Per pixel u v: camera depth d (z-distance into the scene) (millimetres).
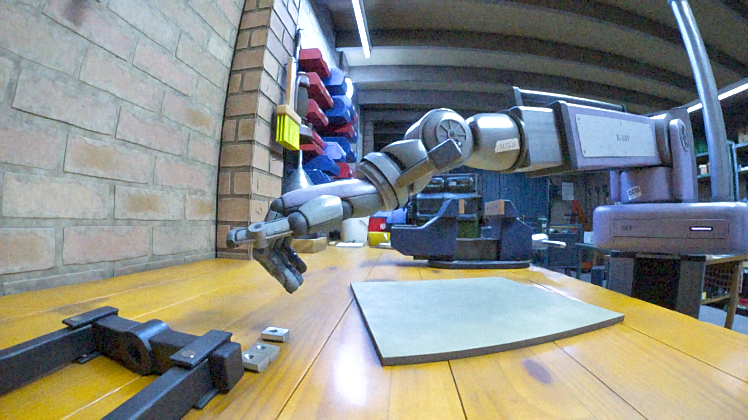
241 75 803
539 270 663
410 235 755
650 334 218
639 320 261
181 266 601
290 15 959
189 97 636
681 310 469
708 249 313
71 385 116
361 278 596
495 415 148
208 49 678
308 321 327
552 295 394
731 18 886
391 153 312
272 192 929
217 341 172
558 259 3412
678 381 128
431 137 308
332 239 1733
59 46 262
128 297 326
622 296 370
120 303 296
